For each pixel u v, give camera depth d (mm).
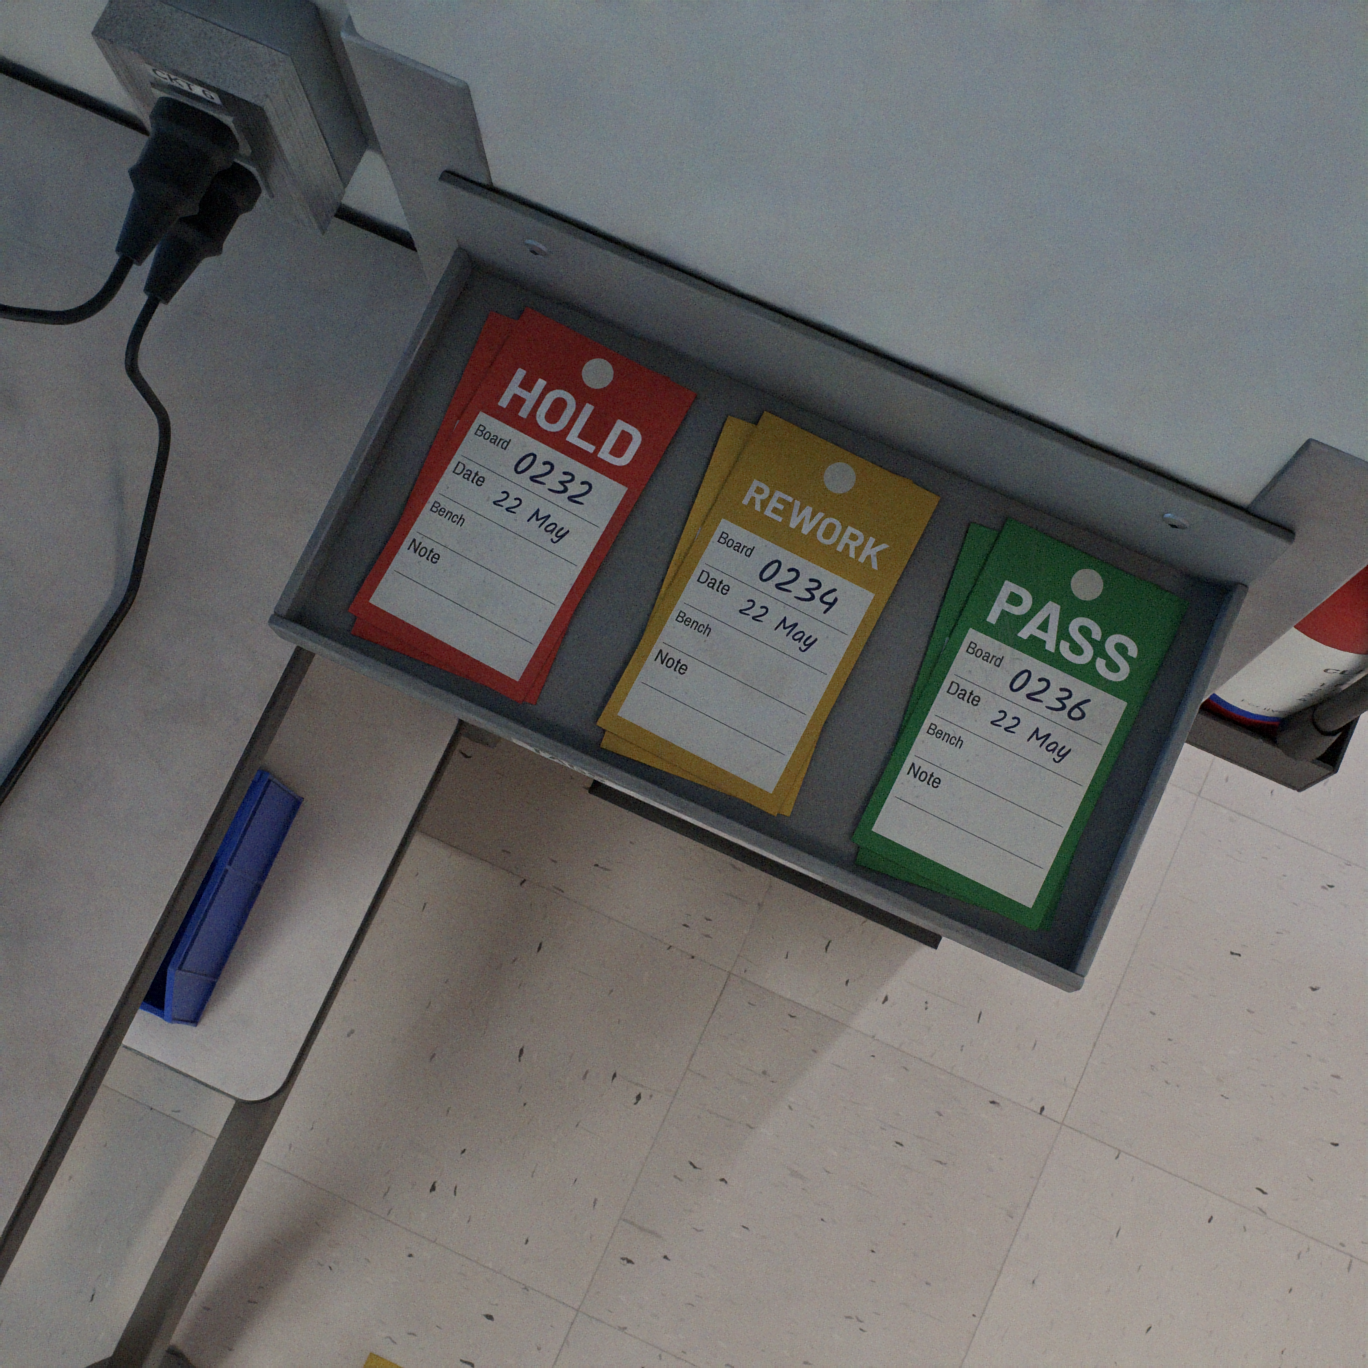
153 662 919
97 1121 1768
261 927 1597
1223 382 509
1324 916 1789
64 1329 1737
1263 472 550
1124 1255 1739
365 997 1785
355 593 636
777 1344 1729
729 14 444
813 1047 1773
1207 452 554
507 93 532
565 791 1816
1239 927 1789
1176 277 468
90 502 933
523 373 646
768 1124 1762
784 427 642
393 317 948
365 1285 1741
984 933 601
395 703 1628
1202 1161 1753
